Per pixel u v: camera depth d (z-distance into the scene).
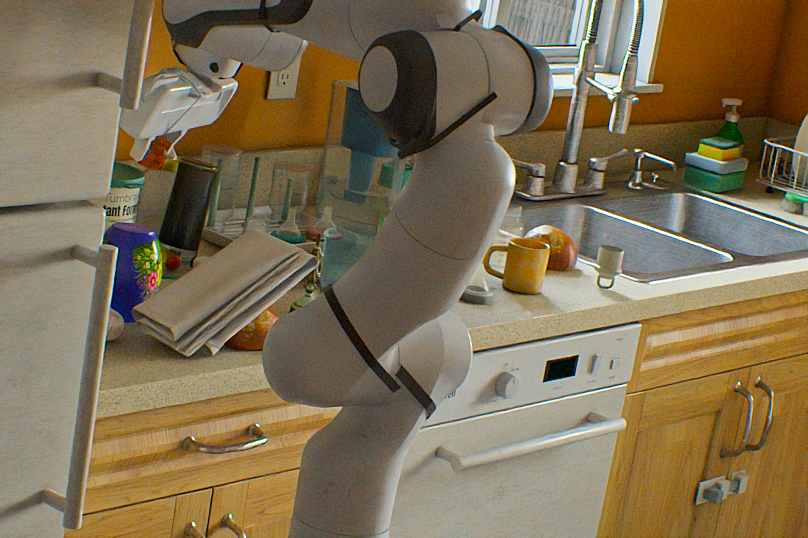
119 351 3.096
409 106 2.359
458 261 2.425
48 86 2.550
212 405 3.151
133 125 2.794
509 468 3.731
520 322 3.591
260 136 3.981
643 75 4.849
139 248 3.210
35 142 2.560
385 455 2.556
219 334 3.116
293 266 3.169
